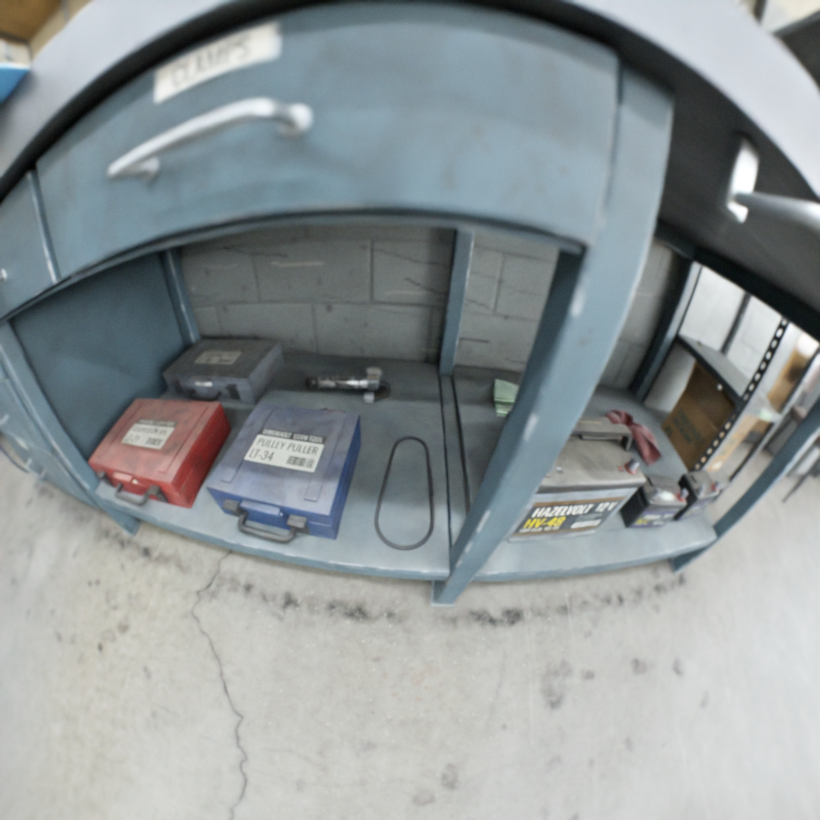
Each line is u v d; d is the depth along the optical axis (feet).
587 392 0.671
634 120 0.241
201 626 1.687
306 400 2.679
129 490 1.702
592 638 1.685
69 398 1.471
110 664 1.139
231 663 1.529
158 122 0.266
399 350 3.275
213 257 2.596
